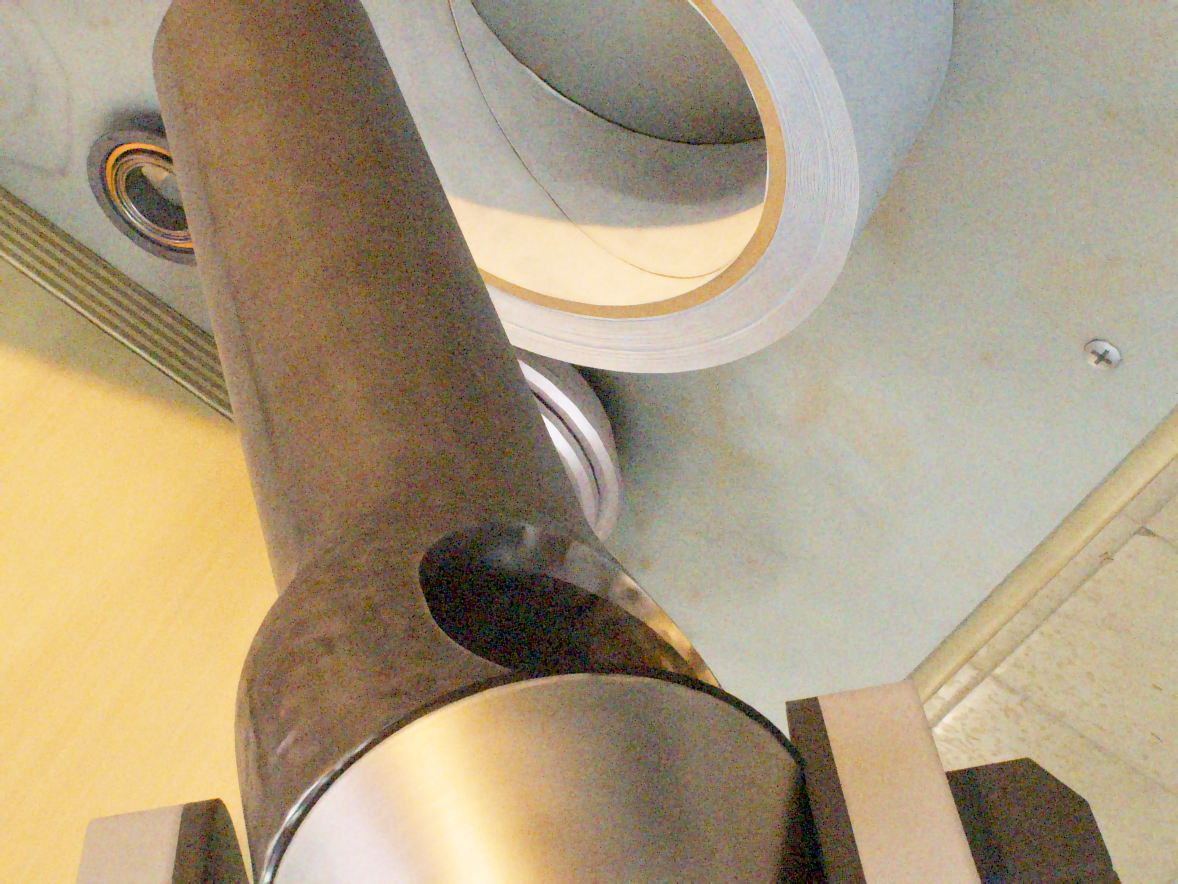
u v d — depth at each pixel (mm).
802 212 437
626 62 493
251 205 190
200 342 595
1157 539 1694
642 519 579
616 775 127
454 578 149
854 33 420
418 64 486
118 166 559
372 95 204
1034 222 479
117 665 550
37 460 565
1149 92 450
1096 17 444
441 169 484
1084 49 449
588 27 492
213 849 140
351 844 128
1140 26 442
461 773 127
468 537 149
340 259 178
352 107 200
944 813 131
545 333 482
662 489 570
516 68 503
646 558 588
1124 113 455
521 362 532
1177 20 438
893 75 433
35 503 560
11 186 591
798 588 573
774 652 591
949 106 470
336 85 203
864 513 549
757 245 446
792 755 137
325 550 150
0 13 555
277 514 163
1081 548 538
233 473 583
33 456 565
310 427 164
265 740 137
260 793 135
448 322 172
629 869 123
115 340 586
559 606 153
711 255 465
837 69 416
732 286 455
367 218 183
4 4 552
